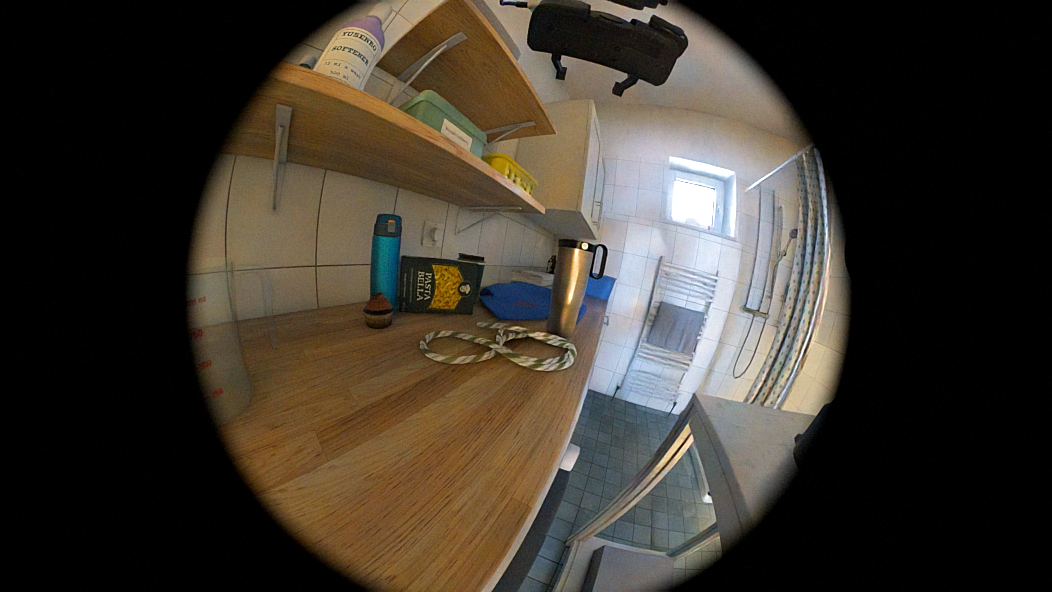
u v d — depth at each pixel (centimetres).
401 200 46.0
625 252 139.4
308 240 27.7
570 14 8.6
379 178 35.6
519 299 69.1
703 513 39.8
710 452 15.5
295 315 26.1
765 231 78.8
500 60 26.1
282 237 22.4
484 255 87.0
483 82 33.5
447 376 24.5
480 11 15.1
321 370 17.1
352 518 5.4
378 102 13.0
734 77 38.6
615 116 123.2
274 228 20.4
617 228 140.0
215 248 10.1
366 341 27.0
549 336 43.3
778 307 77.4
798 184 31.4
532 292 79.7
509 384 25.5
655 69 12.5
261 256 19.2
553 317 44.5
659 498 57.4
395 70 25.7
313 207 26.7
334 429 11.2
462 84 34.1
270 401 9.4
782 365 40.6
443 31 17.3
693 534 31.4
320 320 28.0
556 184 78.6
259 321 19.0
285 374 13.5
